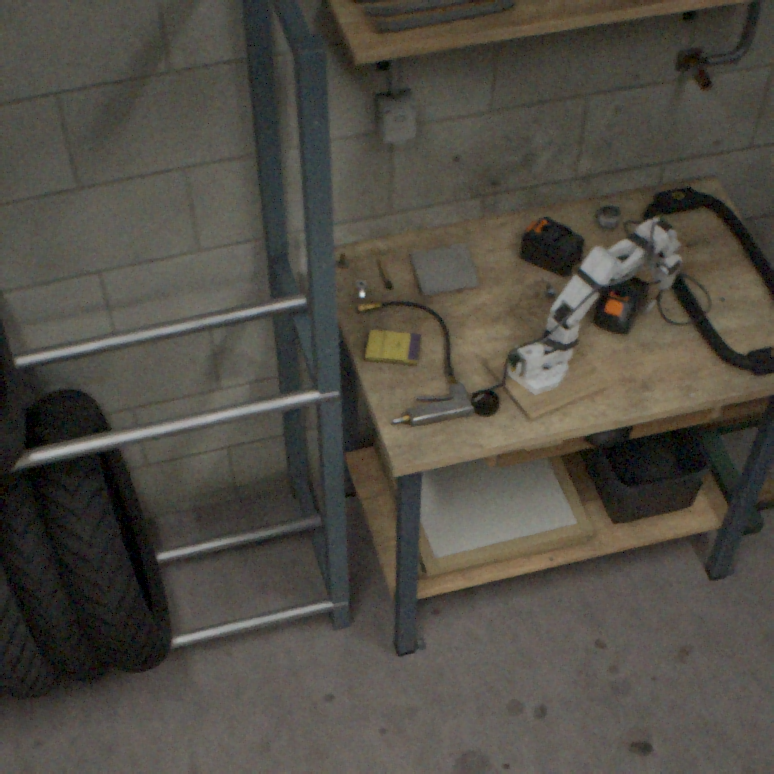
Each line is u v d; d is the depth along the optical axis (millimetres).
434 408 2345
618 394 2391
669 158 2619
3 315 2502
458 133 2424
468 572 2887
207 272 2554
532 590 3079
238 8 2080
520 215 2624
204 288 2589
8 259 2390
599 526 2948
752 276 2541
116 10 2024
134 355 2694
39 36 2026
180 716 2919
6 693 2575
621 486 2814
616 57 2366
